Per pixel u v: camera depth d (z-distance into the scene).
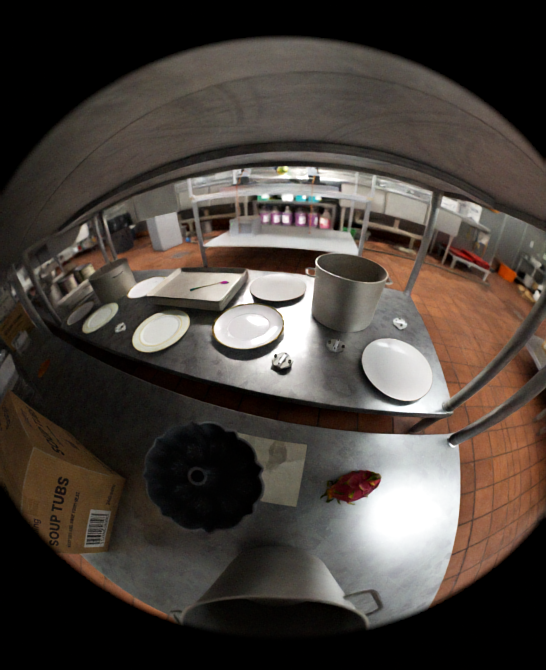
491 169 0.093
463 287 1.714
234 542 0.238
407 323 0.769
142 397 0.500
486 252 2.178
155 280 1.055
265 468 0.385
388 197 1.809
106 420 0.419
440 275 1.872
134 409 0.466
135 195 0.791
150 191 0.799
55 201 0.158
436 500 0.266
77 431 0.360
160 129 0.120
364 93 0.059
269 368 0.601
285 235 1.777
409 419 0.689
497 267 2.803
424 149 0.169
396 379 0.556
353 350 0.656
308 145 0.309
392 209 1.913
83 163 0.096
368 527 0.256
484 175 0.133
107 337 0.692
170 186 0.779
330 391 0.542
